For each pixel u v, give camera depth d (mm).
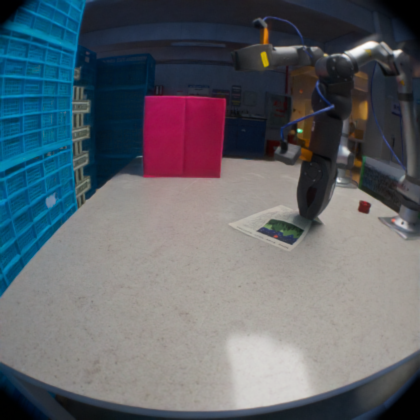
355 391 676
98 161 2546
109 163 2560
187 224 534
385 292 309
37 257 364
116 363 208
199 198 689
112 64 2241
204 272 378
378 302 290
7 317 221
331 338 243
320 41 4761
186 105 791
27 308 249
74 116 1412
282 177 970
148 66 2204
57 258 372
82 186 1627
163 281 351
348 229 537
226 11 3927
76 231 469
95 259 386
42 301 270
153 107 779
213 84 5673
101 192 703
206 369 214
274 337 255
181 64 5462
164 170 867
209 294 330
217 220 560
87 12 3355
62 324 243
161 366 214
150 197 679
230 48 6995
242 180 887
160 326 268
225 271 382
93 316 267
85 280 331
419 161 449
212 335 260
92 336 237
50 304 269
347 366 197
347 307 292
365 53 364
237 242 470
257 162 1228
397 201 1344
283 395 178
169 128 814
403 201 523
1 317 216
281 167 1158
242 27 4728
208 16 4285
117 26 4587
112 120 2386
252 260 414
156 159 846
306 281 357
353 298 308
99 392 169
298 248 453
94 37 4648
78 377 179
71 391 159
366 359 199
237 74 5581
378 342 218
